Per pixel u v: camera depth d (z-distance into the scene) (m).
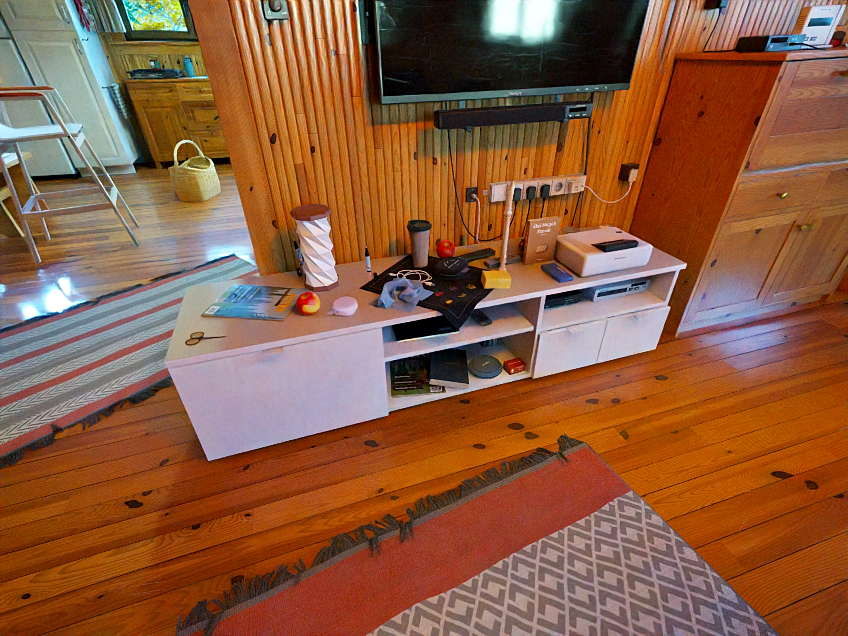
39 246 2.960
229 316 1.335
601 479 1.332
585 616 1.021
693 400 1.624
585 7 1.409
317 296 1.344
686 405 1.603
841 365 1.788
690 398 1.633
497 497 1.283
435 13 1.282
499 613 1.026
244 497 1.302
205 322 1.321
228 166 4.872
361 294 1.456
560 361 1.688
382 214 1.664
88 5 4.107
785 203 1.726
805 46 1.581
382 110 1.473
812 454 1.414
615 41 1.498
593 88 1.561
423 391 1.601
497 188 1.729
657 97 1.788
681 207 1.807
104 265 2.697
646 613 1.026
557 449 1.436
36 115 4.096
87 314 2.198
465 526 1.208
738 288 1.931
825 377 1.727
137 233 3.152
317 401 1.398
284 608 1.043
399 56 1.309
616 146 1.842
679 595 1.058
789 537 1.184
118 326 2.101
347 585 1.083
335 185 1.552
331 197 1.569
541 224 1.556
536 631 0.995
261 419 1.363
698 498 1.281
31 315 2.206
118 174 4.590
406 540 1.172
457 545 1.163
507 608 1.034
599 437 1.477
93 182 4.326
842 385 1.687
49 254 2.846
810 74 1.437
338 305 1.333
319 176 1.518
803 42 1.583
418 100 1.391
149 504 1.290
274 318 1.321
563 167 1.812
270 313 1.347
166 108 4.510
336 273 1.593
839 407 1.589
